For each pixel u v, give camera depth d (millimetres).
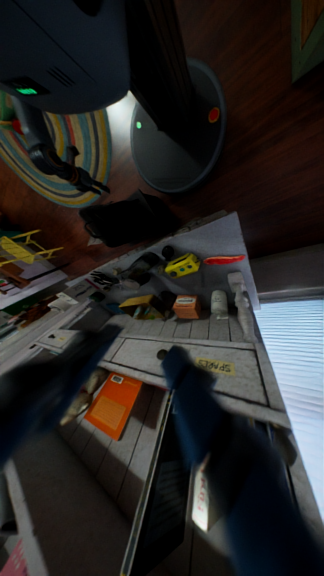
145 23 273
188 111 567
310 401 386
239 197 943
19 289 1958
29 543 201
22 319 2700
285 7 489
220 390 210
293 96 612
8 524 261
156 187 848
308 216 918
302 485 151
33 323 2379
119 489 321
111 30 159
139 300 783
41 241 1961
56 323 2201
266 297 797
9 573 216
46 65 177
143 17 264
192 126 621
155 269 629
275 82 599
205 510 185
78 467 369
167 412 281
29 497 254
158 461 230
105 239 622
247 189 899
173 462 256
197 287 643
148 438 380
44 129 355
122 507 297
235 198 953
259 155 772
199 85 537
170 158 726
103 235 615
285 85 598
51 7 131
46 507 247
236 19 526
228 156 809
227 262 483
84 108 257
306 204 875
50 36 150
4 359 1671
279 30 520
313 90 589
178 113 545
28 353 1525
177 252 521
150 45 311
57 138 971
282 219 971
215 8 521
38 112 340
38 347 1557
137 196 840
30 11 131
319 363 453
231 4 509
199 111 584
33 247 2138
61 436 482
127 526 265
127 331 911
